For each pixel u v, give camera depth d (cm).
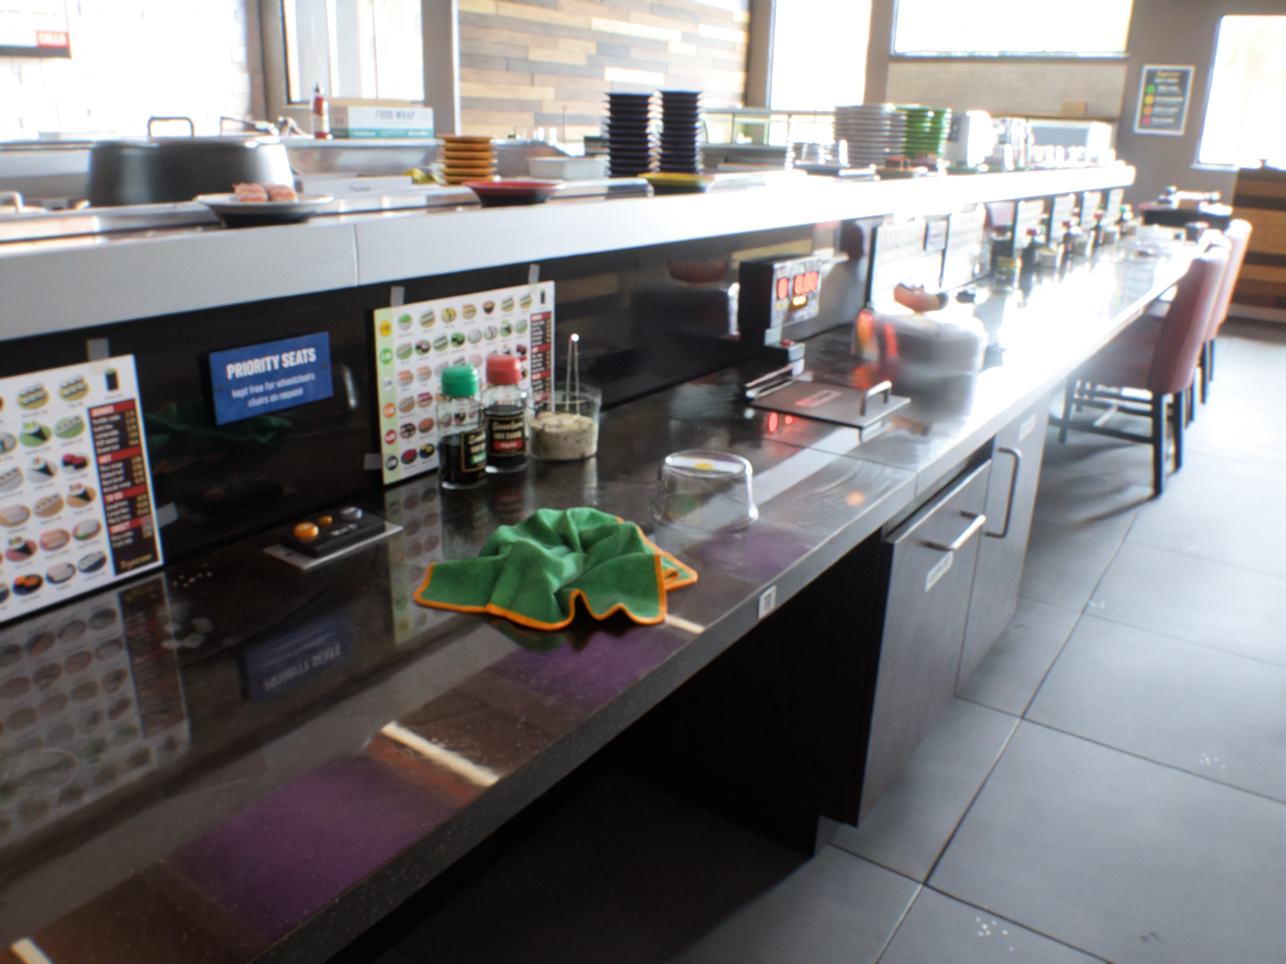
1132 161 855.9
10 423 83.8
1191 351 329.9
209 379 100.3
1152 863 163.8
